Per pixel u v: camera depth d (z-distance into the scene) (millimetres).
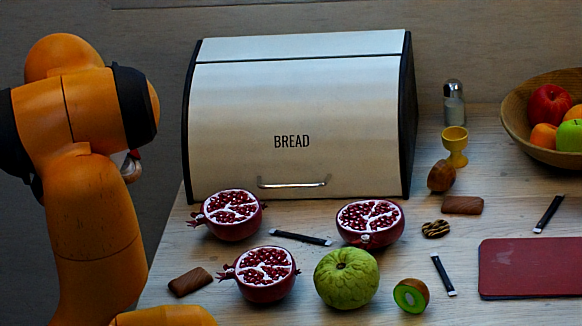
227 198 2585
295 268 2407
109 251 1882
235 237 2530
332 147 2598
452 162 2669
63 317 1955
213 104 2646
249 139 2622
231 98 2645
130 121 1894
